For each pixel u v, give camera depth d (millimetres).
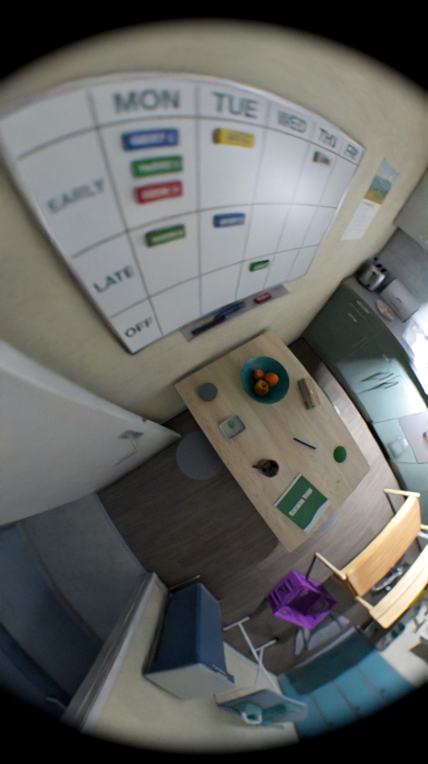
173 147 127
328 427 841
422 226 413
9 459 205
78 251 201
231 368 945
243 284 533
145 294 367
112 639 365
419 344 956
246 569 1119
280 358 971
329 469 766
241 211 285
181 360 782
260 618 887
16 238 125
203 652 369
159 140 106
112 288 303
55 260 195
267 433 833
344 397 1669
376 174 231
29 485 331
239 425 843
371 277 932
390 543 751
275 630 802
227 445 814
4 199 73
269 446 812
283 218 343
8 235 113
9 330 219
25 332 249
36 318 247
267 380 860
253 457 795
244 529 1261
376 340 1069
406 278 854
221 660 351
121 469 1041
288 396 897
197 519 1293
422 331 936
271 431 837
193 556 1169
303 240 458
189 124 98
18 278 171
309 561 1110
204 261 373
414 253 673
